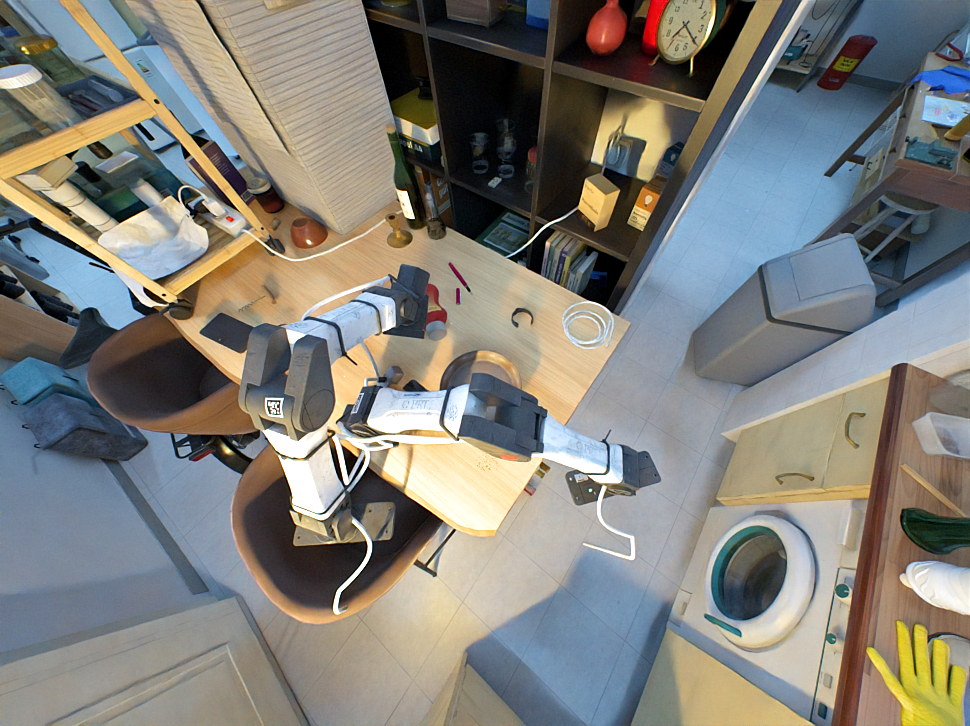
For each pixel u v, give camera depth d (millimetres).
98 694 850
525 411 428
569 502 1594
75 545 1210
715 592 1149
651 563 1463
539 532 1532
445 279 950
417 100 1076
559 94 710
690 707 945
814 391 1241
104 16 2610
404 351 830
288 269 983
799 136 3159
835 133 3168
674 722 965
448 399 413
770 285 1419
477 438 367
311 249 1025
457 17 728
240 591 1446
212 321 873
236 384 870
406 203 967
